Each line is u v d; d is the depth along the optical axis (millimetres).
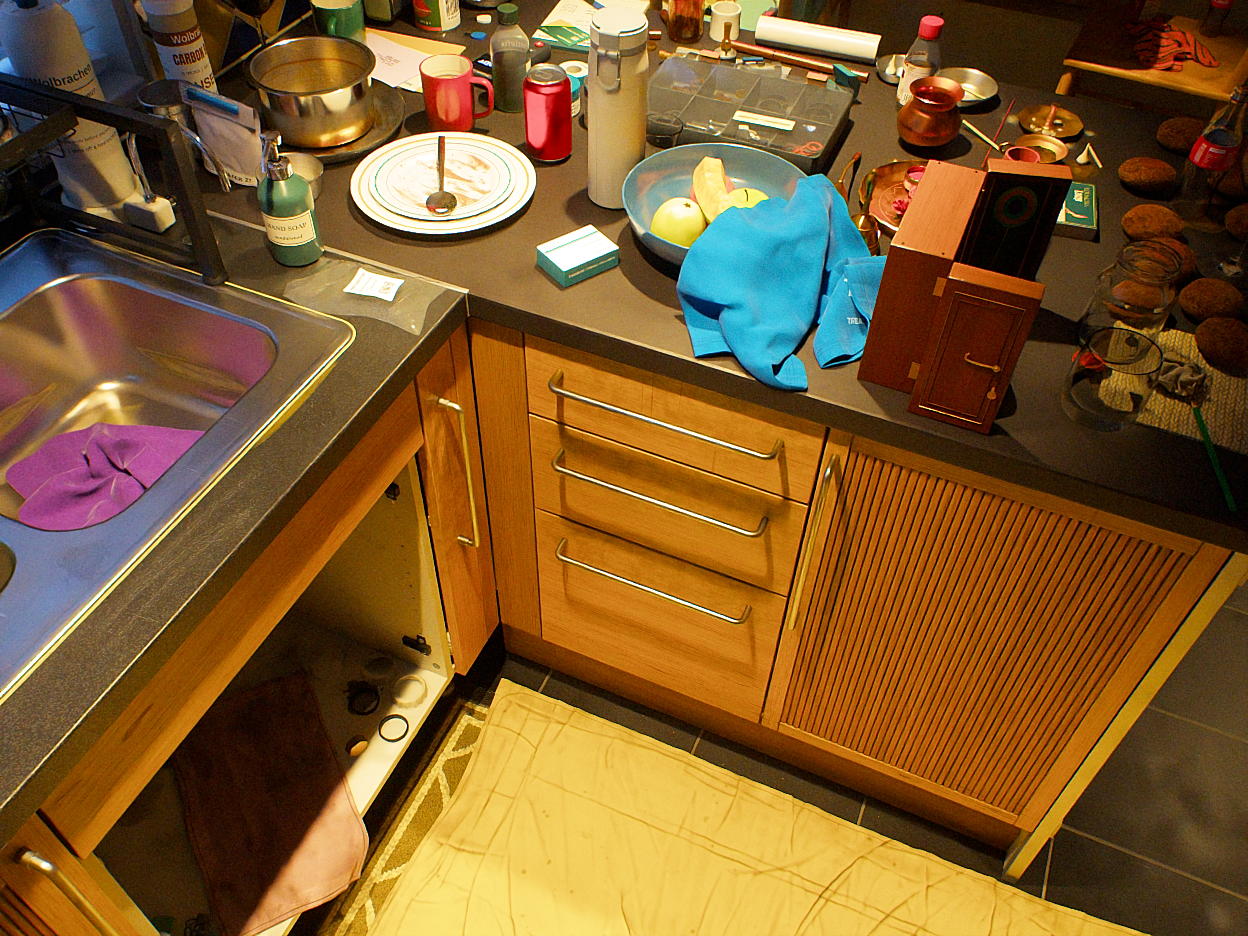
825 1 2691
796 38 1736
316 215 1314
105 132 1309
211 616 1045
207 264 1281
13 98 1205
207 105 1383
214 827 1576
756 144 1472
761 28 1747
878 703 1558
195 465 1098
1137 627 1244
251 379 1328
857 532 1329
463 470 1501
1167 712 1969
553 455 1472
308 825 1581
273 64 1550
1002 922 1687
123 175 1353
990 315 1052
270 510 1063
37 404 1331
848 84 1611
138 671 948
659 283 1329
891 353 1170
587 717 1921
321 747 1664
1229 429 1165
